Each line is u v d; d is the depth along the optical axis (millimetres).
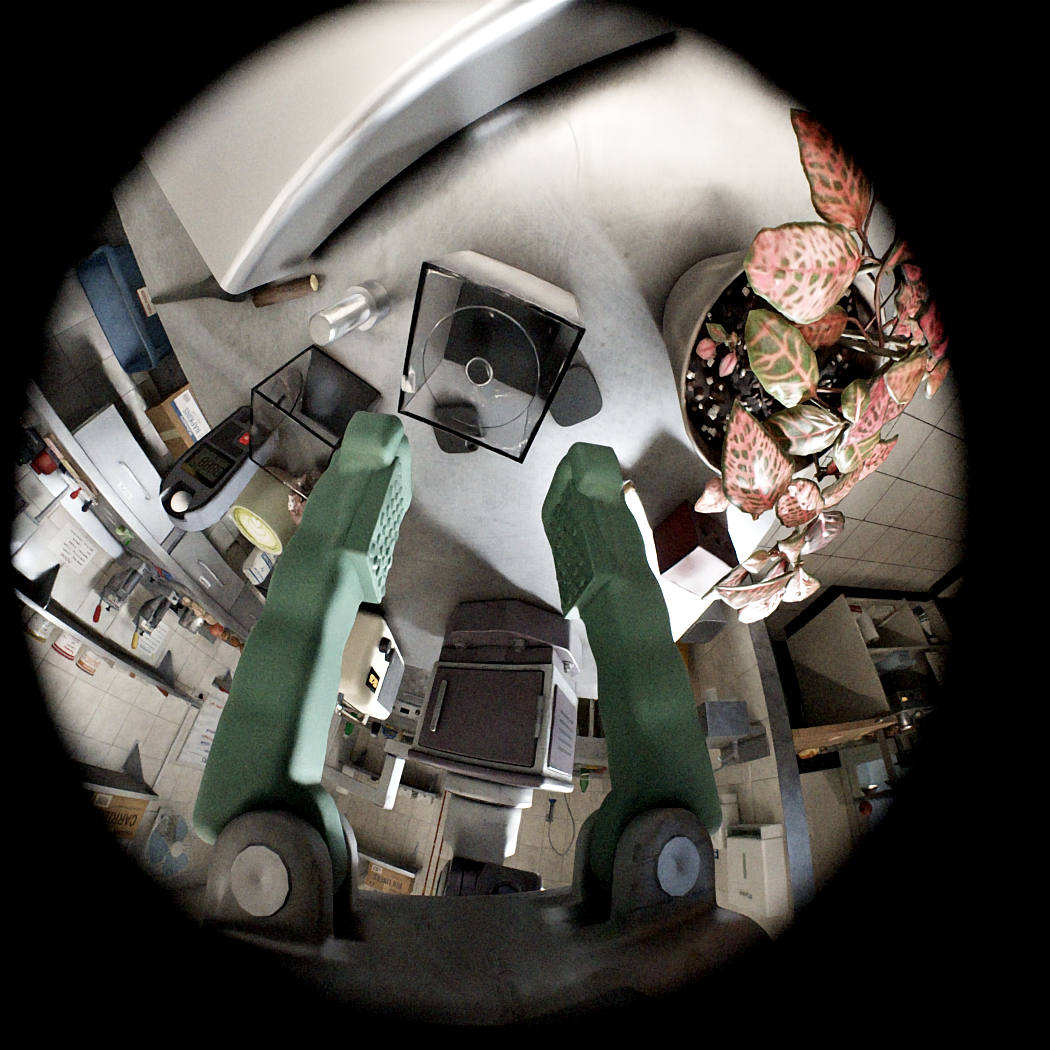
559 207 140
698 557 233
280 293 185
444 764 335
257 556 1761
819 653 1457
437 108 83
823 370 97
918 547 1061
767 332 65
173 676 1233
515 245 160
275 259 132
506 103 105
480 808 302
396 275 182
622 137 106
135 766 936
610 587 68
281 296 187
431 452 283
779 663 1714
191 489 208
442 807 2169
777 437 87
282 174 86
